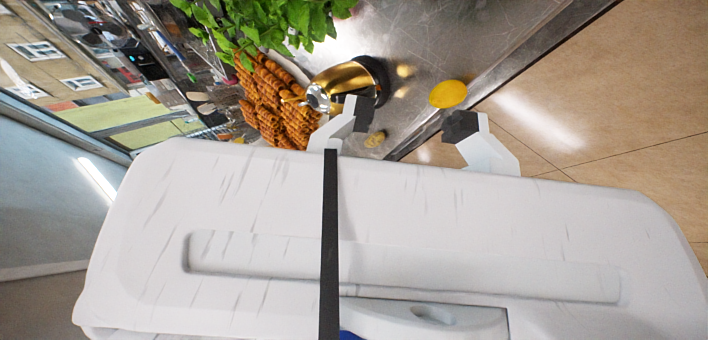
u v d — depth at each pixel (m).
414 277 0.063
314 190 0.067
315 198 0.066
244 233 0.063
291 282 0.057
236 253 0.061
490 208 0.071
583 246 0.070
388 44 0.391
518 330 0.057
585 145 0.916
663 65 0.650
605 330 0.056
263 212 0.063
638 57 0.671
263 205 0.064
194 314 0.052
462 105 0.981
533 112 0.964
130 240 0.057
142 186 0.062
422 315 0.056
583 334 0.054
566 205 0.075
